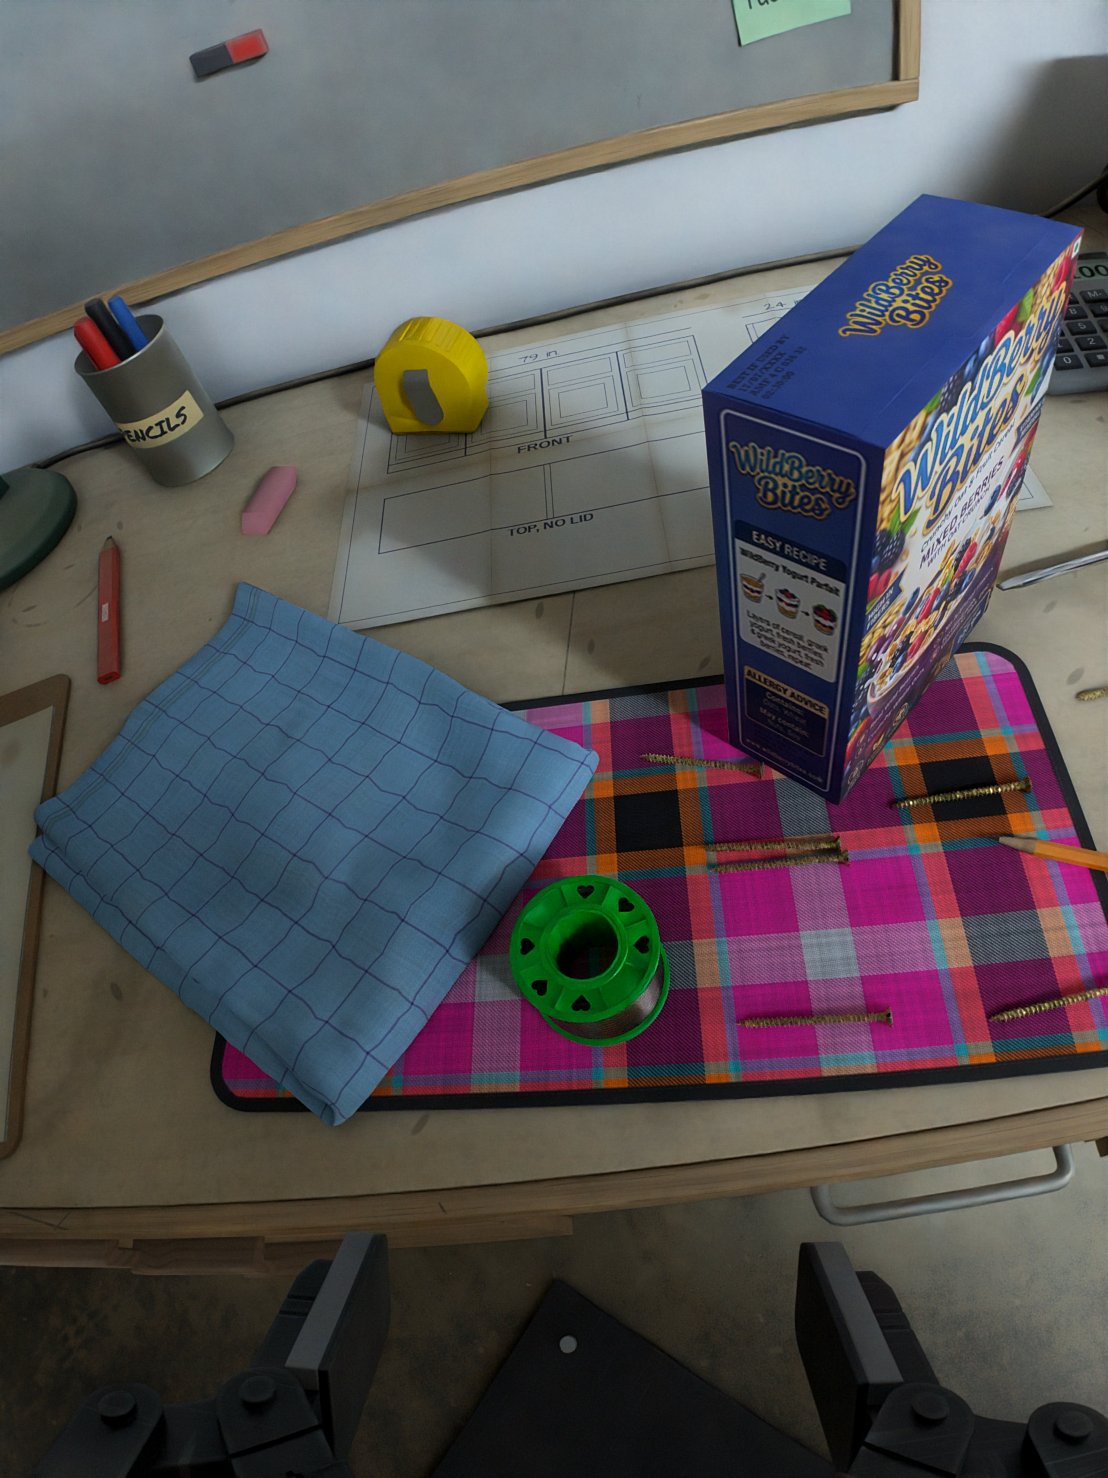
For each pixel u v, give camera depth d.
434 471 0.582
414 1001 0.351
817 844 0.362
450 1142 0.336
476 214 0.601
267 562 0.570
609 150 0.553
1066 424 0.476
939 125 0.557
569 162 0.558
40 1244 0.442
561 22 0.488
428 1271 0.967
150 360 0.573
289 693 0.483
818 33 0.497
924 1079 0.306
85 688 0.543
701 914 0.362
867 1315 0.121
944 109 0.547
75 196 0.547
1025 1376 0.772
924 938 0.335
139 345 0.580
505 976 0.367
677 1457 0.798
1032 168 0.582
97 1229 0.345
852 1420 0.108
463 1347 0.912
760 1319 0.865
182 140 0.526
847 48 0.505
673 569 0.479
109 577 0.593
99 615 0.571
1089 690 0.380
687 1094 0.323
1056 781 0.357
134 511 0.648
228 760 0.459
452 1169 0.330
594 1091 0.332
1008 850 0.346
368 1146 0.342
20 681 0.565
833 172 0.586
